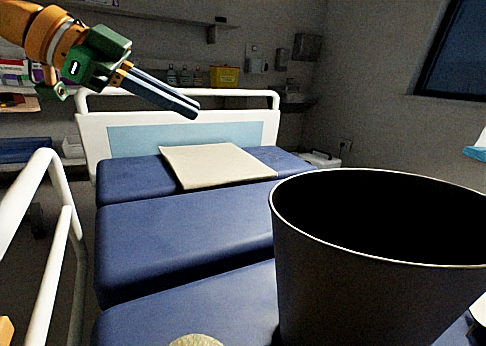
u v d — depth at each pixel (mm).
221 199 809
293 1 2430
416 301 216
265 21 2404
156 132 1172
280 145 3187
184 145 1261
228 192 856
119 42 279
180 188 881
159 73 2225
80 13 1832
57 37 259
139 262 535
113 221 663
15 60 1506
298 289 266
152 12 1812
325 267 223
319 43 2612
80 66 267
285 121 3048
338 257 210
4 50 1726
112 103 2177
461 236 333
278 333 412
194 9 2114
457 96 1809
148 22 2022
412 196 374
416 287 206
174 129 1202
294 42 2610
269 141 1475
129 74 306
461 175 1787
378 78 2209
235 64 2473
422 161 1998
